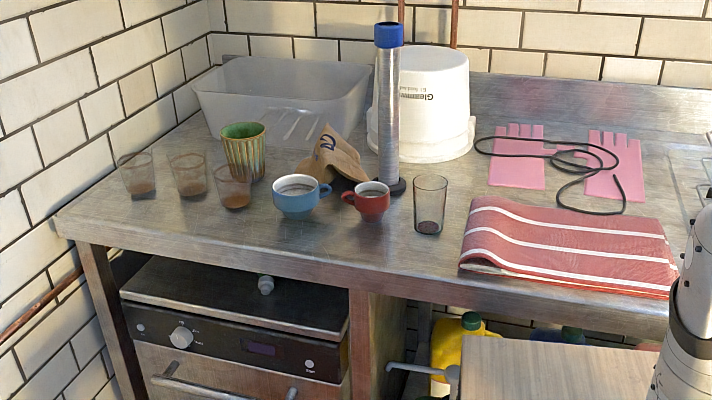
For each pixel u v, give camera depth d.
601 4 1.276
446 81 1.177
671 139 1.306
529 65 1.382
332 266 0.947
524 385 0.763
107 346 1.263
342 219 1.051
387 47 0.988
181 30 1.454
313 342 1.084
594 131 1.347
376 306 1.311
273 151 1.300
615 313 0.836
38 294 1.120
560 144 1.296
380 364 1.432
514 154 1.254
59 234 1.104
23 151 1.046
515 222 1.010
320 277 0.965
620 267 0.898
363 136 1.358
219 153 1.299
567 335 1.387
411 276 0.910
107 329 1.234
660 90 1.307
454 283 0.893
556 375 0.776
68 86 1.128
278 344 1.112
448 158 1.239
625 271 0.889
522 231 0.992
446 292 0.905
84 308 1.247
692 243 0.505
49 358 1.167
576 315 0.857
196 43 1.524
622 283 0.864
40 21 1.044
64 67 1.112
